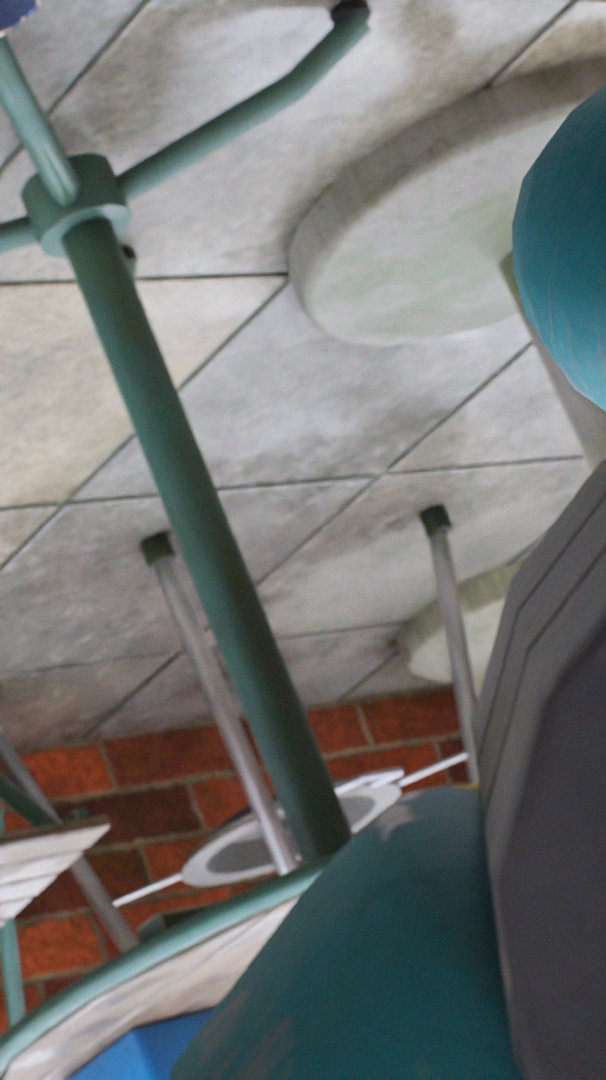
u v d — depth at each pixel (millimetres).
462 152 2730
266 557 3662
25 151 2519
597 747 53
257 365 3120
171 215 2731
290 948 60
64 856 2701
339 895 60
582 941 53
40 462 3136
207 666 3432
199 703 4096
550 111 2728
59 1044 2138
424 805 61
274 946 61
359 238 2804
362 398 3313
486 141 2727
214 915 2006
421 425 3457
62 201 2446
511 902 53
